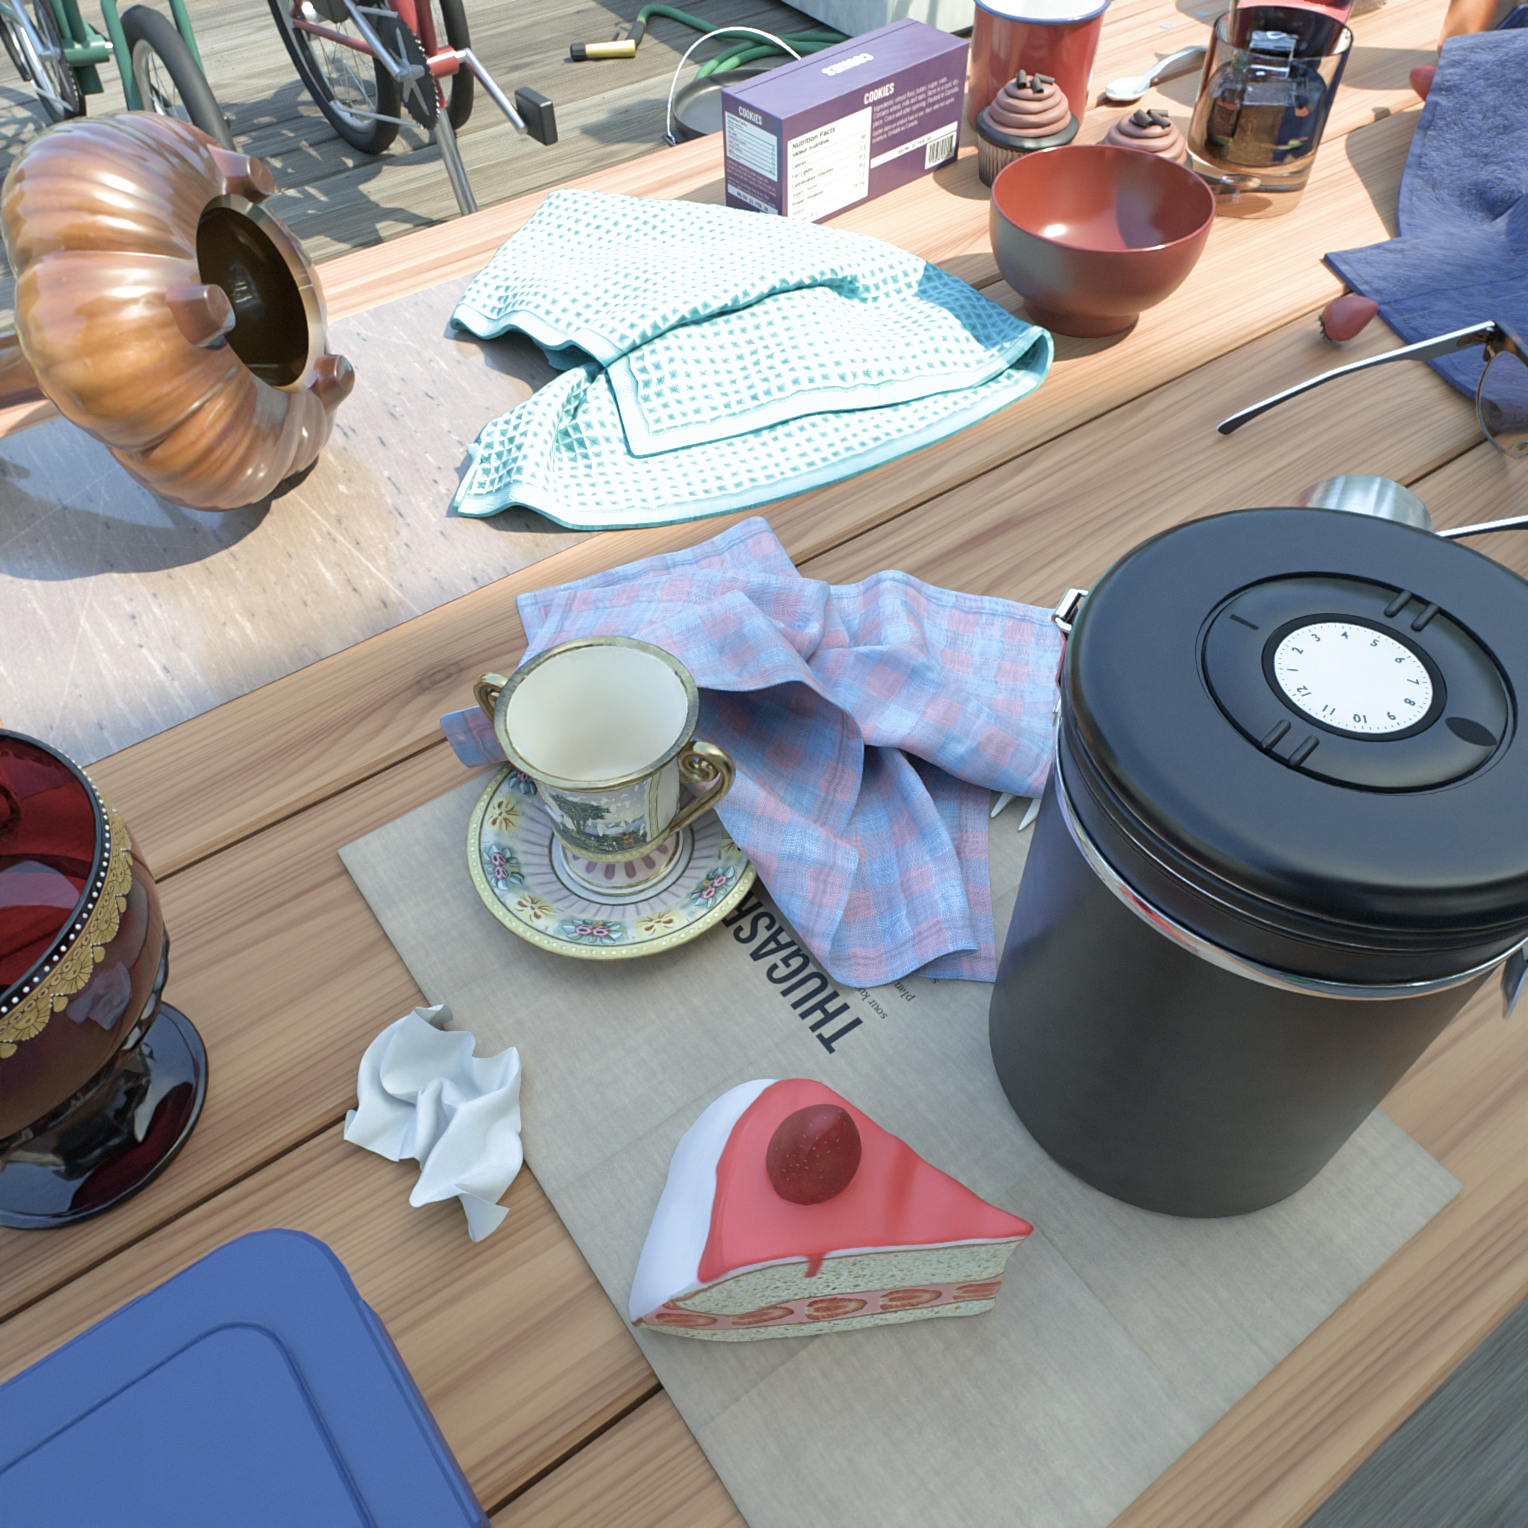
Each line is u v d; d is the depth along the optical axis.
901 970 0.440
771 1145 0.323
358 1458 0.281
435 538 0.604
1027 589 0.576
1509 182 0.759
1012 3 0.857
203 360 0.523
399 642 0.561
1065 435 0.649
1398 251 0.745
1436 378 0.675
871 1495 0.343
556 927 0.439
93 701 0.540
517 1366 0.369
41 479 0.639
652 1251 0.357
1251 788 0.262
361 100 2.679
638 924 0.440
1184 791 0.261
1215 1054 0.308
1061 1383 0.360
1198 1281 0.377
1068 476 0.627
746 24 2.902
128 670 0.552
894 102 0.771
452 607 0.575
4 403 0.600
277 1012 0.444
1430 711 0.275
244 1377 0.291
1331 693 0.279
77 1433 0.284
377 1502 0.276
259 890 0.477
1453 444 0.638
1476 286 0.717
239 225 0.621
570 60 2.791
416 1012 0.415
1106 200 0.724
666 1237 0.353
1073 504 0.613
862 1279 0.337
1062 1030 0.350
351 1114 0.411
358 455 0.647
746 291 0.665
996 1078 0.420
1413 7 0.993
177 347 0.512
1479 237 0.751
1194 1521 0.341
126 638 0.564
